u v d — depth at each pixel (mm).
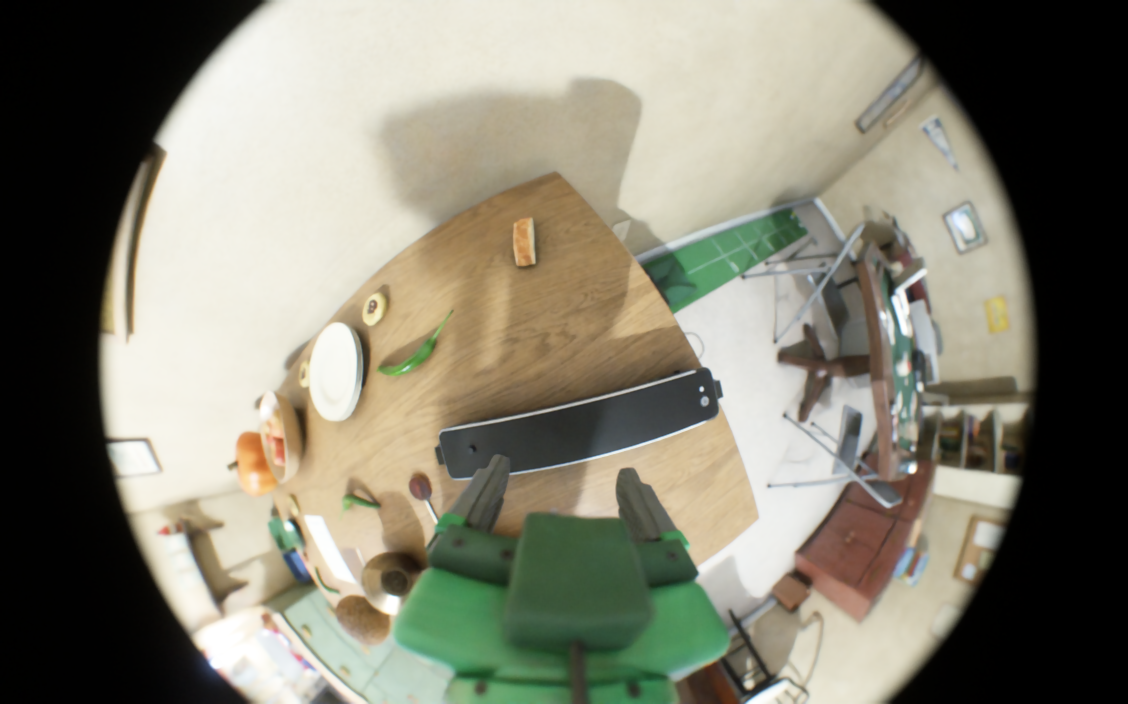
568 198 321
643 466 261
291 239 144
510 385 278
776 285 1089
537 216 316
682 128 324
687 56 125
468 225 317
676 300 1024
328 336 267
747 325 1050
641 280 296
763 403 984
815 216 1233
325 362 269
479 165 281
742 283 1089
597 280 297
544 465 217
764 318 1056
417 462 264
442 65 89
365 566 159
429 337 290
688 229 974
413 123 148
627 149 369
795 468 907
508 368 281
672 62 143
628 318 288
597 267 300
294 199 106
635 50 124
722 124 310
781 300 1073
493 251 307
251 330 157
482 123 205
